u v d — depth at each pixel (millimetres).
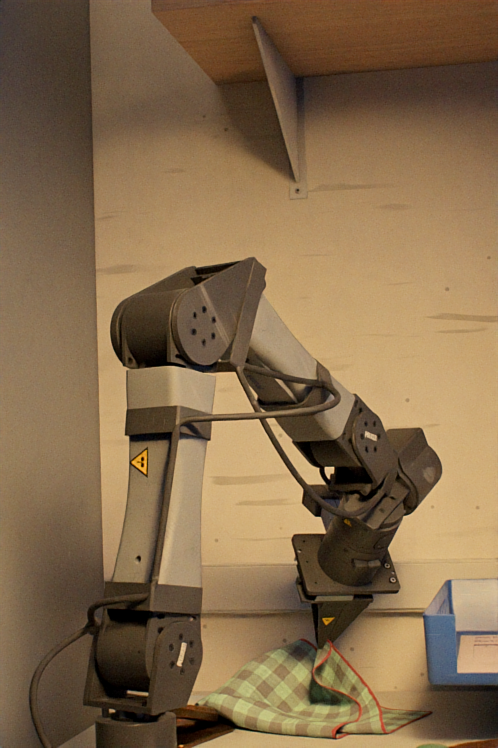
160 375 1123
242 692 1462
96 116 1758
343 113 1694
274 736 1374
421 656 1641
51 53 1612
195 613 1114
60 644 1099
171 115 1738
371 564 1363
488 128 1657
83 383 1677
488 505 1634
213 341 1144
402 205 1673
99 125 1757
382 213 1678
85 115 1729
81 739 1388
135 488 1136
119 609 1125
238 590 1670
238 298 1172
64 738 1554
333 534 1368
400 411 1661
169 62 1742
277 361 1222
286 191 1703
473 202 1656
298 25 1495
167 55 1743
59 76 1637
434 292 1660
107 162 1752
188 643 1098
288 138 1630
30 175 1526
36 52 1561
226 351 1223
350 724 1370
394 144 1679
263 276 1198
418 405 1657
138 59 1751
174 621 1099
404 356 1664
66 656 1574
